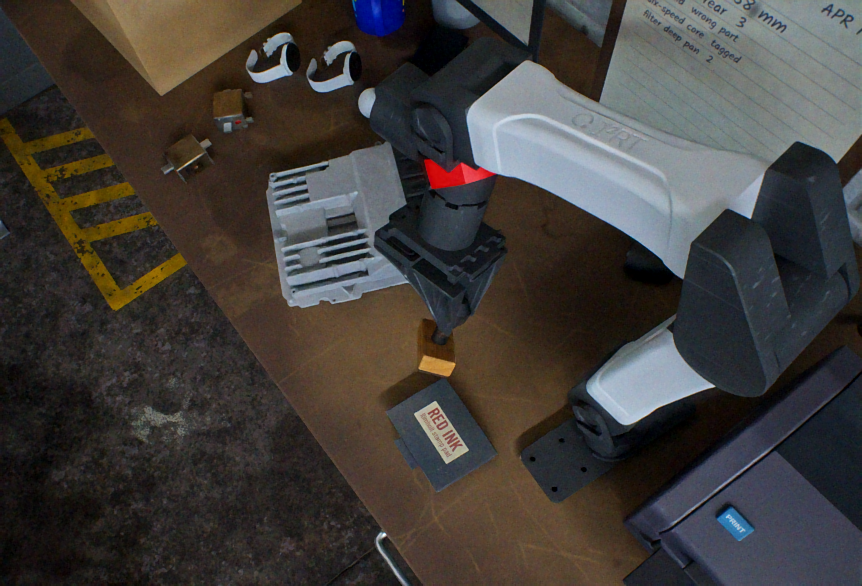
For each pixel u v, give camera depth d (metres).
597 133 0.405
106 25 1.009
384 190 0.877
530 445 0.757
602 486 0.742
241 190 0.952
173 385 1.831
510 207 0.895
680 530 0.597
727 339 0.380
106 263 2.012
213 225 0.934
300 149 0.970
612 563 0.710
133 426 1.796
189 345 1.874
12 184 2.171
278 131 0.987
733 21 0.454
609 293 0.831
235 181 0.960
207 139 0.974
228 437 1.756
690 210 0.359
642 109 0.582
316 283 0.871
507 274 0.856
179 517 1.687
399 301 0.857
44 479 1.764
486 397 0.795
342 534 1.629
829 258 0.373
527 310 0.834
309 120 0.989
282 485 1.691
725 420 0.756
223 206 0.945
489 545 0.730
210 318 1.901
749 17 0.442
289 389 0.826
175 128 1.010
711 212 0.354
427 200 0.584
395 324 0.845
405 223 0.620
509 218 0.888
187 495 1.707
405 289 0.863
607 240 0.861
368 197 0.875
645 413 0.589
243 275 0.897
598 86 0.612
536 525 0.733
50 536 1.702
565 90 0.434
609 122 0.407
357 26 1.051
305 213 0.899
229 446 1.746
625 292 0.830
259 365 1.828
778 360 0.378
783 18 0.423
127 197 2.102
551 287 0.843
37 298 1.989
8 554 1.695
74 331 1.931
